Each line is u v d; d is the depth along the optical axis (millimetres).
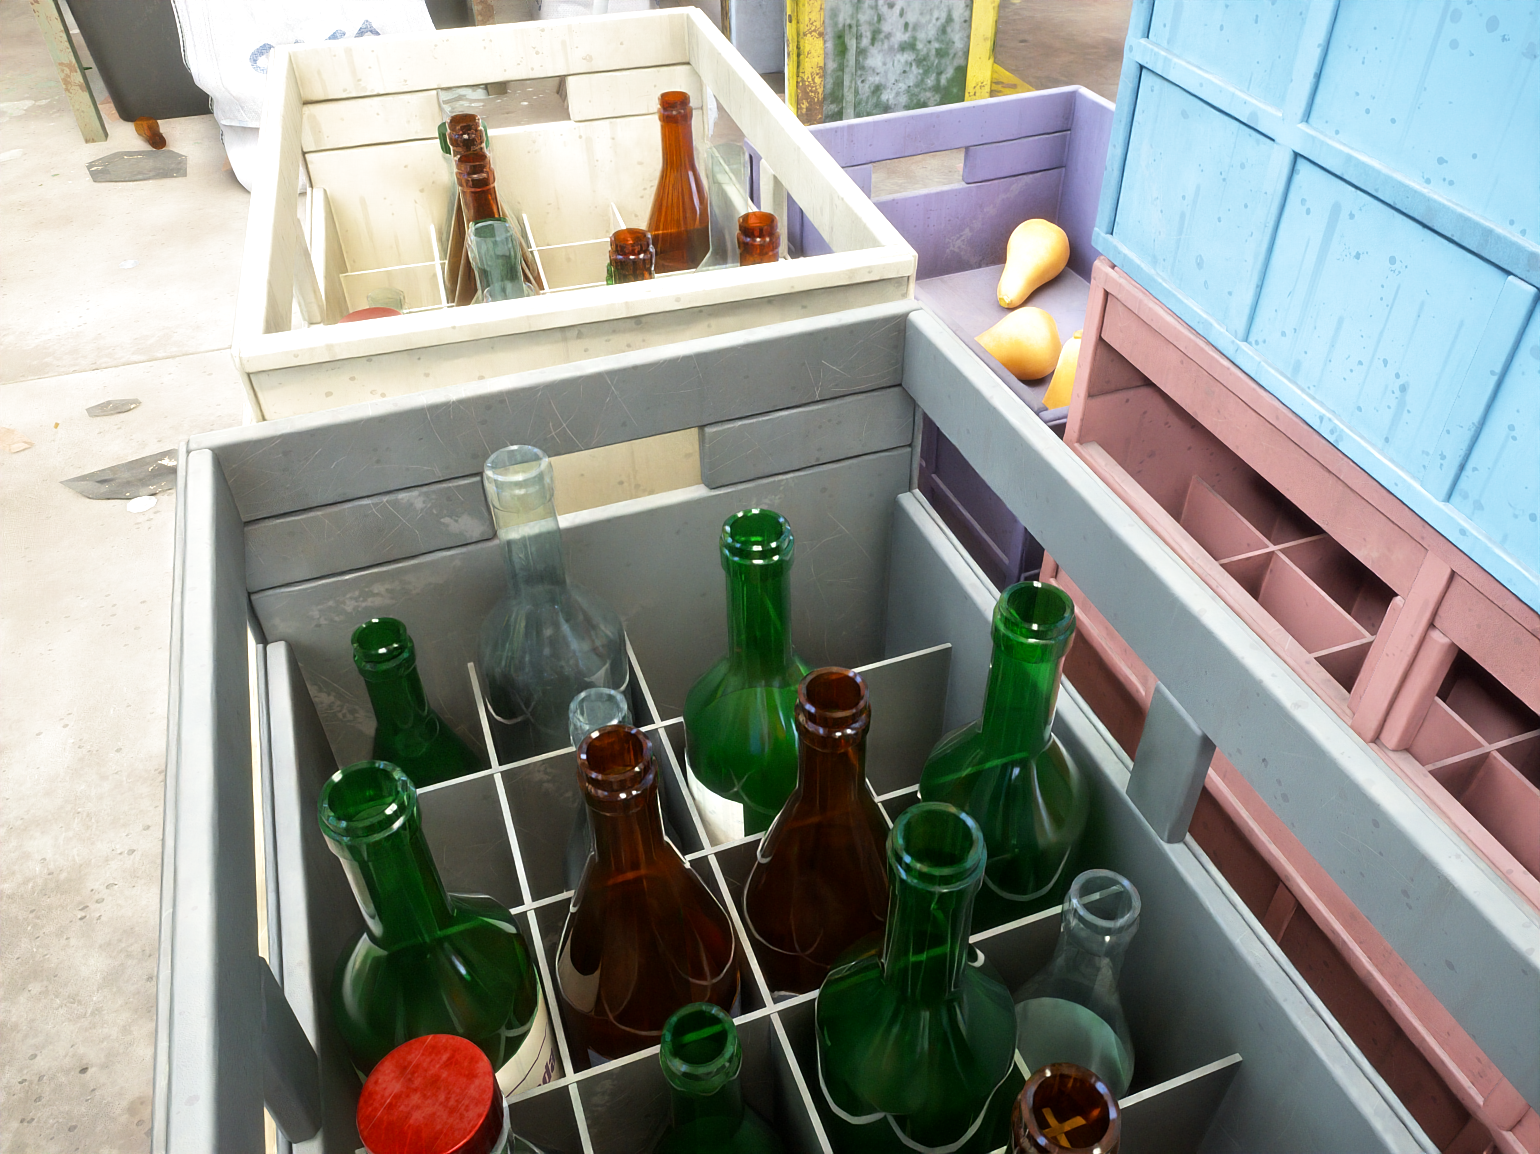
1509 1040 323
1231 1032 459
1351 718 530
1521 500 411
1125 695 715
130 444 1357
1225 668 406
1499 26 382
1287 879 594
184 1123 282
